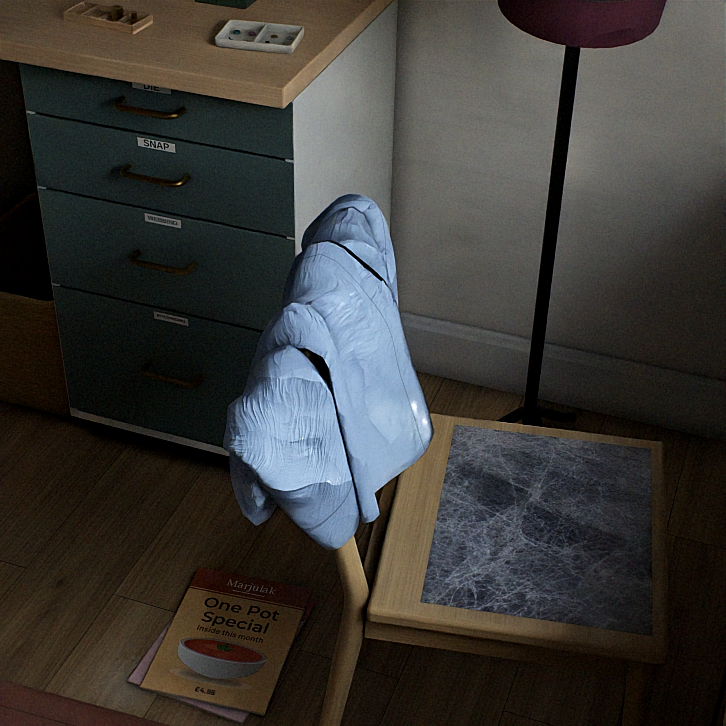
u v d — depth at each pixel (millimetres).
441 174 2567
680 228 2449
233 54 2043
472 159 2524
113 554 2359
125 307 2353
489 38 2374
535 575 1690
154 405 2468
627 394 2681
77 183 2231
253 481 1489
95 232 2278
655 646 1594
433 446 1906
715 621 2248
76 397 2533
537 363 2330
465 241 2634
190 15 2179
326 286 1553
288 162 2053
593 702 2098
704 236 2440
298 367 1443
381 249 1767
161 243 2239
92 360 2459
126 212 2228
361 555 2367
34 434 2640
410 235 2673
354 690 2109
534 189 2512
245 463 1428
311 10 2209
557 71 2362
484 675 2140
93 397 2515
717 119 2306
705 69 2264
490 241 2613
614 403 2705
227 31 2111
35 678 2119
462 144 2514
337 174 2262
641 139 2378
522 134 2457
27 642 2182
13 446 2608
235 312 2266
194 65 2004
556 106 2401
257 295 2227
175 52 2045
